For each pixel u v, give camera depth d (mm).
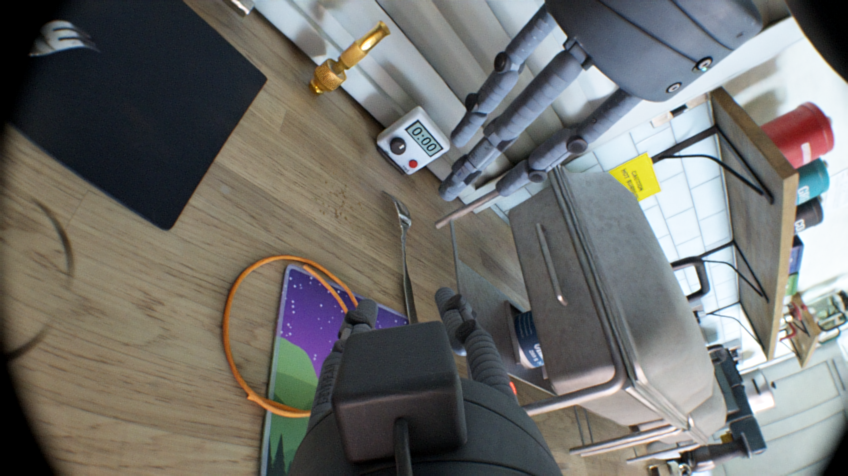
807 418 1952
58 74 222
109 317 205
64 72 226
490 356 178
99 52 255
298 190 386
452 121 617
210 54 356
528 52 258
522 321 586
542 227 465
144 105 275
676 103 600
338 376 98
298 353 302
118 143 247
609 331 364
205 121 320
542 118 635
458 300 246
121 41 275
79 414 171
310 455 113
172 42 321
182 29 336
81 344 186
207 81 339
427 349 106
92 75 245
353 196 460
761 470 2003
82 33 238
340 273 385
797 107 594
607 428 914
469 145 657
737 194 820
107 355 196
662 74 170
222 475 218
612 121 248
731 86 673
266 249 323
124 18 284
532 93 202
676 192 889
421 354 104
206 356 244
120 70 267
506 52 263
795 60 625
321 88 477
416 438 93
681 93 585
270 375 275
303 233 367
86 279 202
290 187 379
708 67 171
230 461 226
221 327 262
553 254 462
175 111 297
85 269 203
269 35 456
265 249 322
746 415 1401
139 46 289
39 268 181
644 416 534
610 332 363
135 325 215
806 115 569
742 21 142
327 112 492
